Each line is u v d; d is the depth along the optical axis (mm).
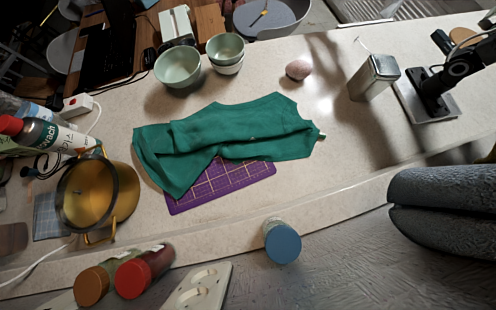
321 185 387
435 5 828
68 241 362
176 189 377
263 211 333
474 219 103
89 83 596
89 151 389
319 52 504
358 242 190
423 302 85
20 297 252
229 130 401
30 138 264
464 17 556
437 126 419
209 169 405
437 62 487
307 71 425
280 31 909
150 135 436
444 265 105
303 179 393
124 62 615
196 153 412
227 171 402
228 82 477
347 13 1496
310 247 223
